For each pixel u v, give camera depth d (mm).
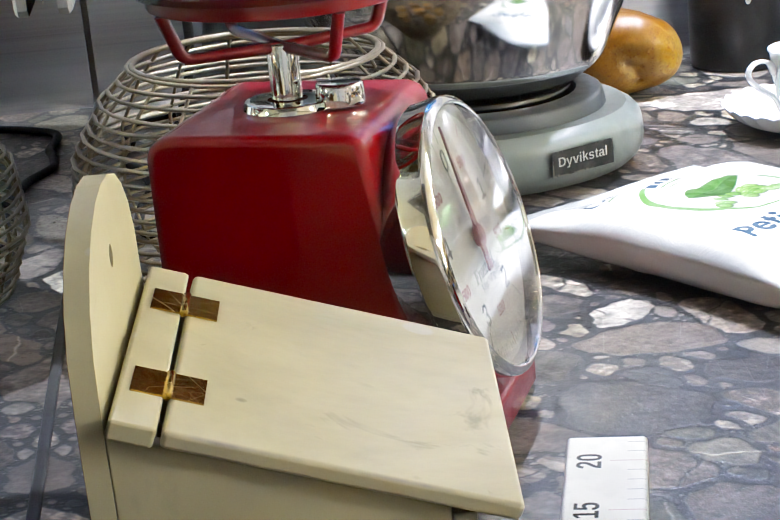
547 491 871
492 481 660
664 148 1401
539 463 901
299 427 665
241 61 1200
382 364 742
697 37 1613
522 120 1294
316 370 720
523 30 1256
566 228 1148
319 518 654
